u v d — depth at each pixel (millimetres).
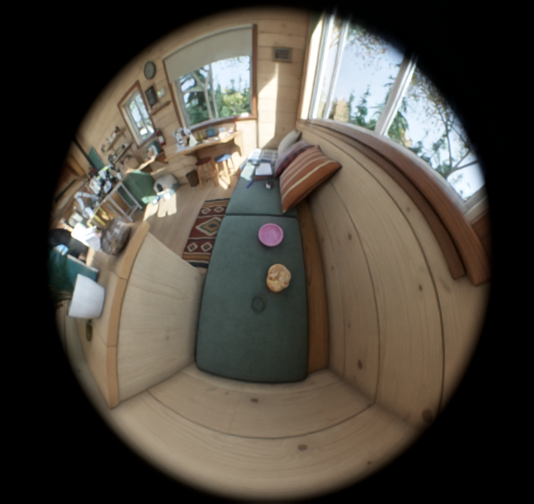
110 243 71
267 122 952
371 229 232
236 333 341
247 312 381
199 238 1062
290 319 373
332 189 436
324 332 401
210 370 265
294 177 518
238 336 336
